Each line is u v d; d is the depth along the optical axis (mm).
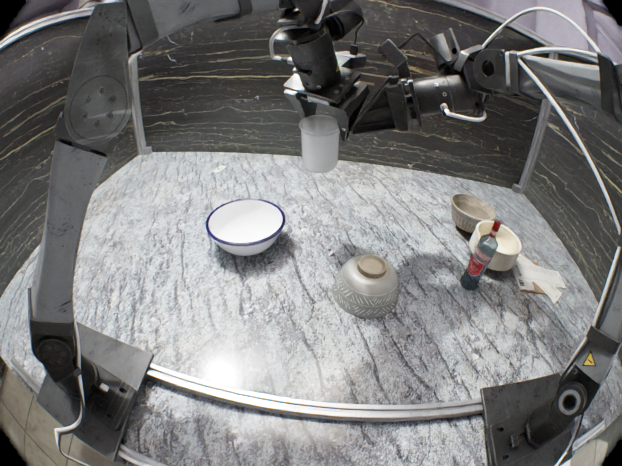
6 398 504
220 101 876
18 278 406
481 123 814
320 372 374
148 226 617
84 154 173
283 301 476
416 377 366
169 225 625
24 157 413
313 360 389
